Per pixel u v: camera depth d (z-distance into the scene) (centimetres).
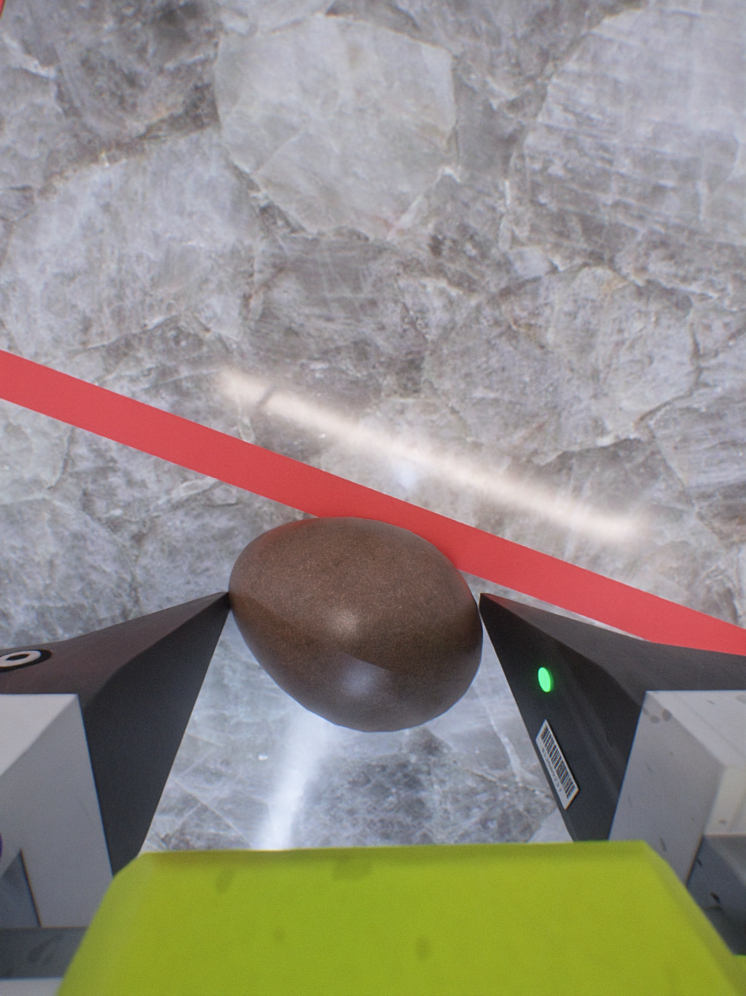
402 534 10.5
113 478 14.2
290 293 13.6
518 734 14.9
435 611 9.1
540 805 15.2
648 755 5.1
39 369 13.9
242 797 15.3
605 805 5.9
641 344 13.6
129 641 6.8
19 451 14.2
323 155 13.2
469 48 12.8
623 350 13.6
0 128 13.2
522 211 13.2
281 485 14.1
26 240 13.5
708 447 13.9
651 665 6.1
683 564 14.3
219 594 10.6
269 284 13.5
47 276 13.6
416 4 12.7
